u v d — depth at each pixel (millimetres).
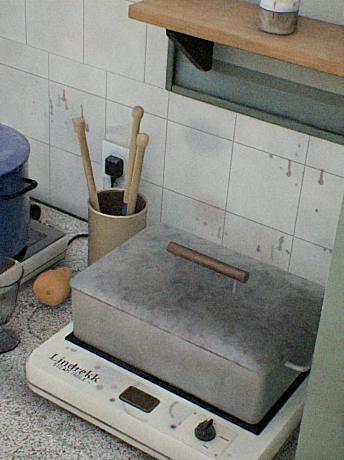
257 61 1529
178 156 1701
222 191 1674
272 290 1374
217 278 1392
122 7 1634
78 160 1856
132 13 1425
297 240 1622
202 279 1386
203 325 1287
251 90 1559
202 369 1289
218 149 1640
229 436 1266
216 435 1265
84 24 1700
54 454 1309
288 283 1397
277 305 1340
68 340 1430
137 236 1506
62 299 1610
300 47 1301
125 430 1302
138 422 1283
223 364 1259
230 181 1654
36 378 1374
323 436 938
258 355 1239
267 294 1363
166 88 1645
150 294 1343
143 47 1643
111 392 1332
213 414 1306
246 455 1239
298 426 1349
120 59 1685
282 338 1280
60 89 1804
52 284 1593
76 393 1333
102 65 1716
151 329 1314
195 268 1412
